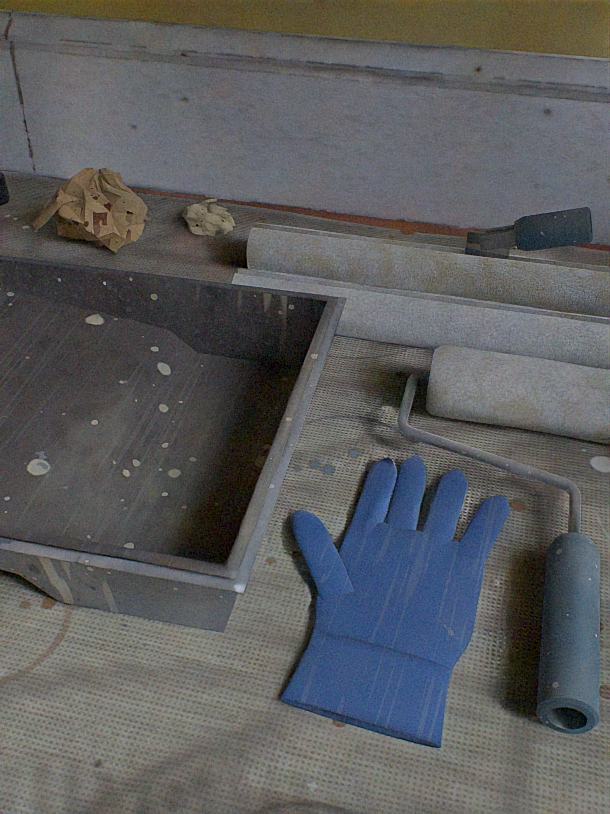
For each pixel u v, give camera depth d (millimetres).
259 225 876
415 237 951
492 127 901
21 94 1014
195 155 1004
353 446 680
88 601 551
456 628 539
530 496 639
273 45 914
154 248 927
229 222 953
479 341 754
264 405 712
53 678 516
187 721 496
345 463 667
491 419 684
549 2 839
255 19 918
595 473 658
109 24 950
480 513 617
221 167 1004
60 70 984
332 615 545
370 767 476
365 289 784
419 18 877
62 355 713
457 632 537
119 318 763
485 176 933
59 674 519
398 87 901
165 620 547
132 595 532
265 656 531
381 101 914
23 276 767
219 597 511
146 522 609
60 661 527
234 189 1017
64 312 757
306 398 623
